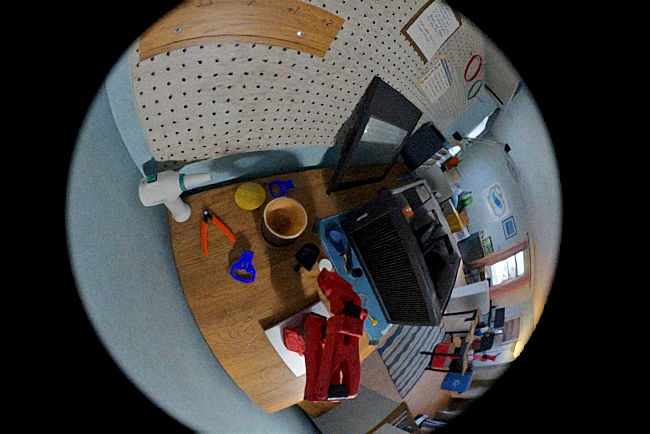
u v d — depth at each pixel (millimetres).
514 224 1372
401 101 337
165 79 80
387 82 262
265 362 234
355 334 165
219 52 98
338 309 193
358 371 125
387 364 988
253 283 319
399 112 376
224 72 134
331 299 223
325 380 106
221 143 262
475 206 2440
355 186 596
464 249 2641
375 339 353
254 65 147
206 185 377
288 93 229
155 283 165
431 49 136
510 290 1209
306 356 159
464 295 1472
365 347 334
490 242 1947
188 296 236
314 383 114
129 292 81
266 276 339
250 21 54
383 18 86
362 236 428
